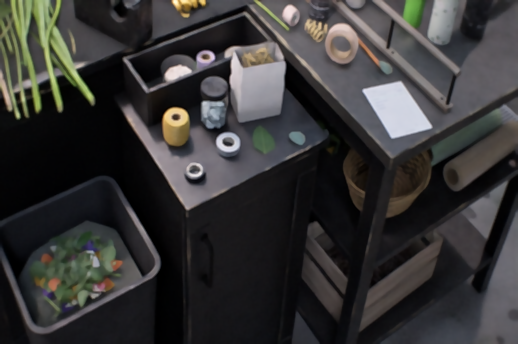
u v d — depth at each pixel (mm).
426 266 2111
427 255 2069
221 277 1683
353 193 1824
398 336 2245
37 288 1587
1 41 1588
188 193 1463
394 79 1619
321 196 1876
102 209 1762
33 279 1583
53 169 1723
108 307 1510
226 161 1534
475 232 2341
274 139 1592
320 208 1847
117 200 1700
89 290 1551
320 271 2123
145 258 1627
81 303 1529
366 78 1613
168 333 1884
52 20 1630
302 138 1600
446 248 2285
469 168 1895
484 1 1692
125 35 1596
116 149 1819
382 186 1547
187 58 1714
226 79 1658
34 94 1467
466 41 1747
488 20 1820
